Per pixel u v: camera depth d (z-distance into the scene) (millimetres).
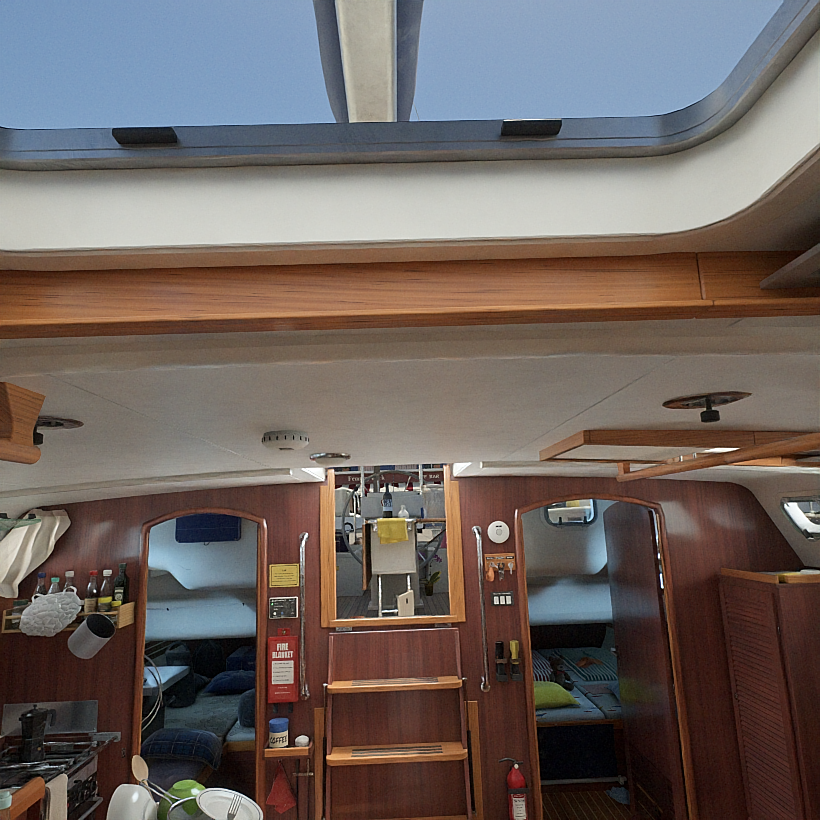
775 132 384
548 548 3749
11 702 2794
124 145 442
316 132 446
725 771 2793
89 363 674
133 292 471
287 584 2911
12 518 2909
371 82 1566
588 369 869
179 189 449
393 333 676
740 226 437
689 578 2951
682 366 861
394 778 2620
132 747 2755
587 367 857
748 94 395
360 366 816
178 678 3775
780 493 2814
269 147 443
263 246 447
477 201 451
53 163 442
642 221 451
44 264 458
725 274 483
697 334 682
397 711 2744
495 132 449
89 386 855
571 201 453
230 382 875
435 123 449
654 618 3019
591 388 998
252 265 473
